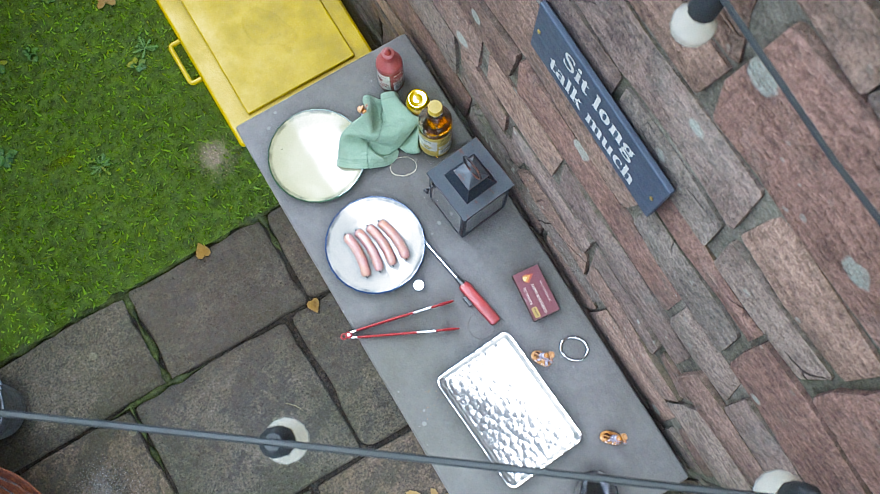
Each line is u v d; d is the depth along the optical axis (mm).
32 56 3125
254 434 2868
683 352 1602
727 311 1318
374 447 2869
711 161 1078
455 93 2177
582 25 1217
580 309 2078
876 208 807
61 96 3100
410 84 2191
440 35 1976
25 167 3049
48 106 3092
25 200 3025
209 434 773
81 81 3105
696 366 1604
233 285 2965
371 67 2201
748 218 1086
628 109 1227
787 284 1061
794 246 1006
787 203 954
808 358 1124
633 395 2037
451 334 2067
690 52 974
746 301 1195
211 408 2885
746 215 1078
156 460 2853
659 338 1706
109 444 2864
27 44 3137
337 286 2091
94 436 2870
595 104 1276
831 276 954
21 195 3029
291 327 2948
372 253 2078
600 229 1657
